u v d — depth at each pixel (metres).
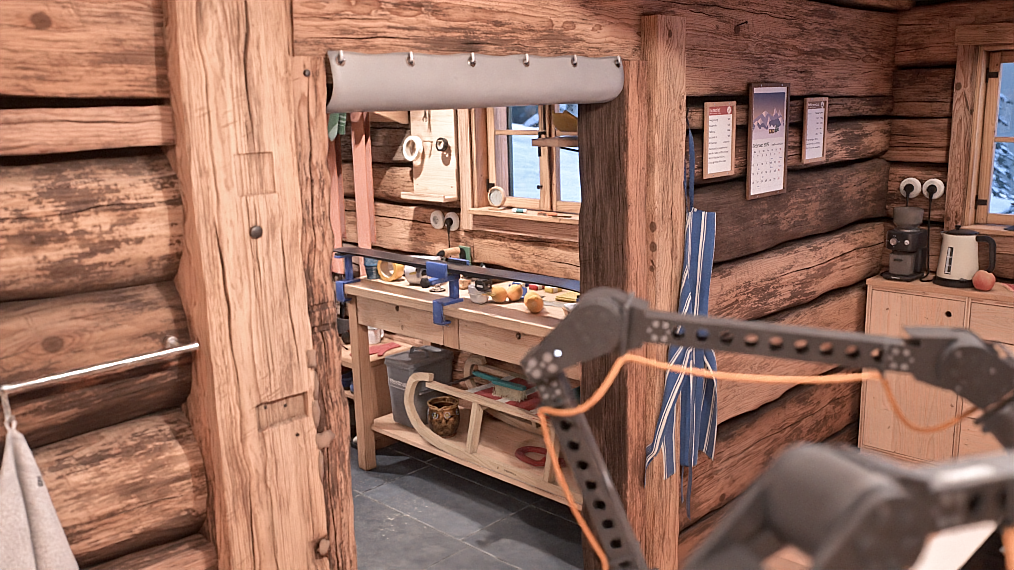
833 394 3.812
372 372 4.233
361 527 3.539
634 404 2.713
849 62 3.518
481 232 3.994
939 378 0.962
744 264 3.134
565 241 3.652
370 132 4.427
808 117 3.294
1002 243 3.631
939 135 3.750
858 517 0.504
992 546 1.457
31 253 1.474
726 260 3.060
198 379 1.711
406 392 3.872
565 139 2.747
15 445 1.434
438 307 3.414
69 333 1.541
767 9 3.015
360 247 3.907
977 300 3.522
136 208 1.583
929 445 3.754
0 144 1.406
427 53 1.992
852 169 3.692
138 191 1.587
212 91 1.589
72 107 1.566
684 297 2.711
